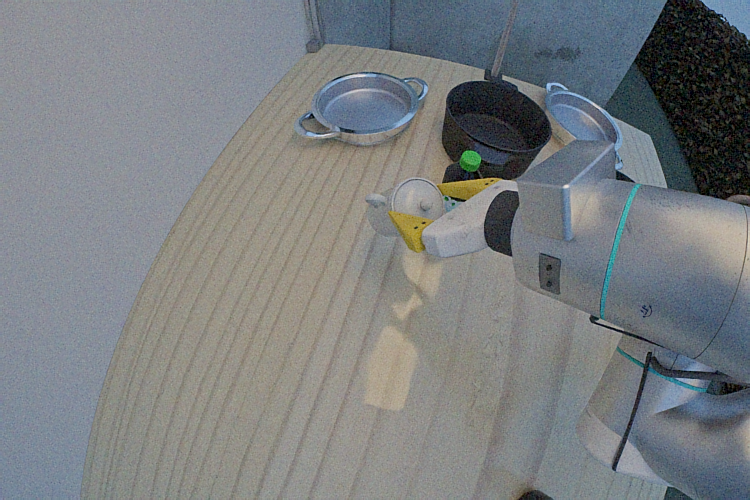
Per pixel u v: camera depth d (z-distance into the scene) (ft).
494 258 1.803
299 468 1.287
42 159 0.811
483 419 1.392
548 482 1.184
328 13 3.593
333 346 1.589
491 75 2.624
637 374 0.512
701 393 0.382
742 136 3.732
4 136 0.558
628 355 0.566
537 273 0.588
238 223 1.937
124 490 1.082
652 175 2.154
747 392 0.266
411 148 2.200
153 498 1.098
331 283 1.749
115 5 0.818
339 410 1.436
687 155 6.222
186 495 1.147
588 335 1.559
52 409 0.940
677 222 0.330
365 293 1.720
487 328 1.615
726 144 4.352
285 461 1.301
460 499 1.192
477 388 1.470
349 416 1.422
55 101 0.771
